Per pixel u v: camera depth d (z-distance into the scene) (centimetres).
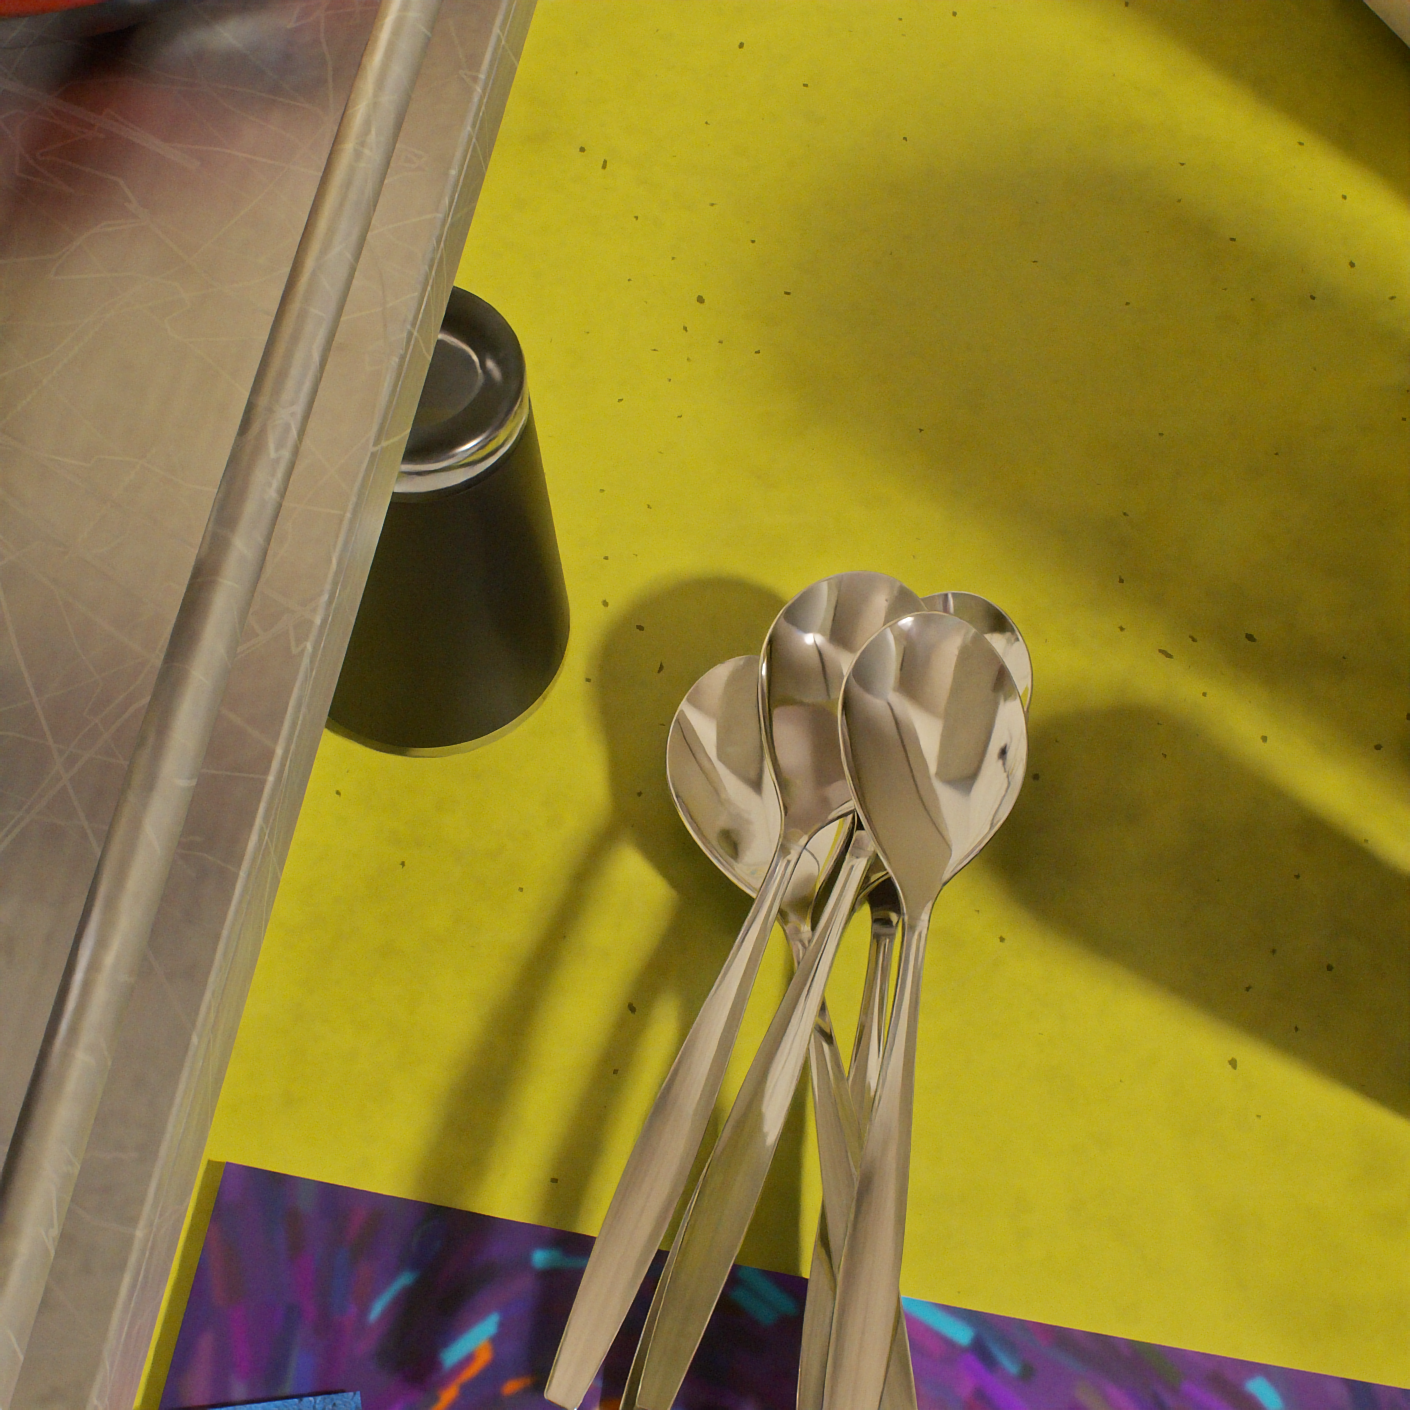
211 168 32.6
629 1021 51.4
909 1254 49.4
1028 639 55.5
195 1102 27.6
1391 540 56.8
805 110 61.8
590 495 56.9
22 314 31.5
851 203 60.6
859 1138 48.5
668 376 58.3
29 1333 23.5
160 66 33.3
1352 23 63.5
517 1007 51.5
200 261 31.9
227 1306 48.4
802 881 51.7
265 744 29.0
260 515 27.2
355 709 53.4
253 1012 51.3
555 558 53.5
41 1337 25.9
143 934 25.2
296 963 51.8
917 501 57.0
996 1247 49.5
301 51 33.5
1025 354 58.8
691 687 53.8
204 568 26.9
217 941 27.9
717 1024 48.5
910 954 49.2
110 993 24.8
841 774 51.9
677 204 60.5
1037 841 53.4
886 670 52.3
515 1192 49.8
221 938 27.9
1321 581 56.3
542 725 54.3
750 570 56.1
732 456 57.4
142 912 25.3
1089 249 60.2
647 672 54.9
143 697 29.2
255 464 27.4
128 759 28.8
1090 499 57.1
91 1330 26.0
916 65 62.5
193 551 30.1
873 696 52.1
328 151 32.7
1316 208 60.9
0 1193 23.9
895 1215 47.3
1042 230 60.4
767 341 58.8
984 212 60.6
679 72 62.3
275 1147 50.1
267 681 29.3
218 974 27.8
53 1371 25.8
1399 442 58.0
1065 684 55.0
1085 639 55.5
